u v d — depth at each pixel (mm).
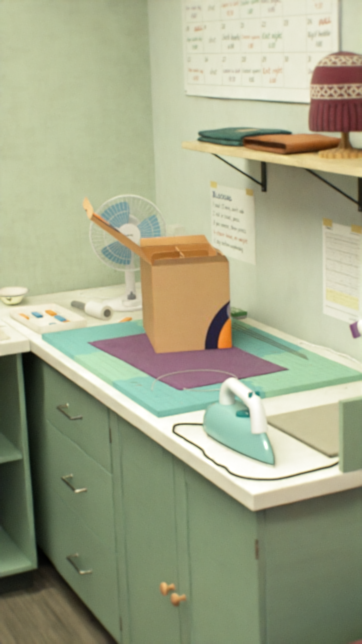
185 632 2836
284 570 2443
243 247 3828
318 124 2910
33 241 4260
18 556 3921
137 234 3924
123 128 4324
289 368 3151
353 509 2490
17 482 3883
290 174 3487
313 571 2477
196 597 2757
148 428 2820
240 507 2453
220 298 3334
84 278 4378
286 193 3524
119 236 3388
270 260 3674
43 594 3874
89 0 4168
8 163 4160
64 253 4322
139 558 3082
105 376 3144
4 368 3836
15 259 4244
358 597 2546
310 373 3096
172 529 2822
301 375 3082
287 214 3536
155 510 2926
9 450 3814
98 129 4282
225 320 3352
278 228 3599
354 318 3266
